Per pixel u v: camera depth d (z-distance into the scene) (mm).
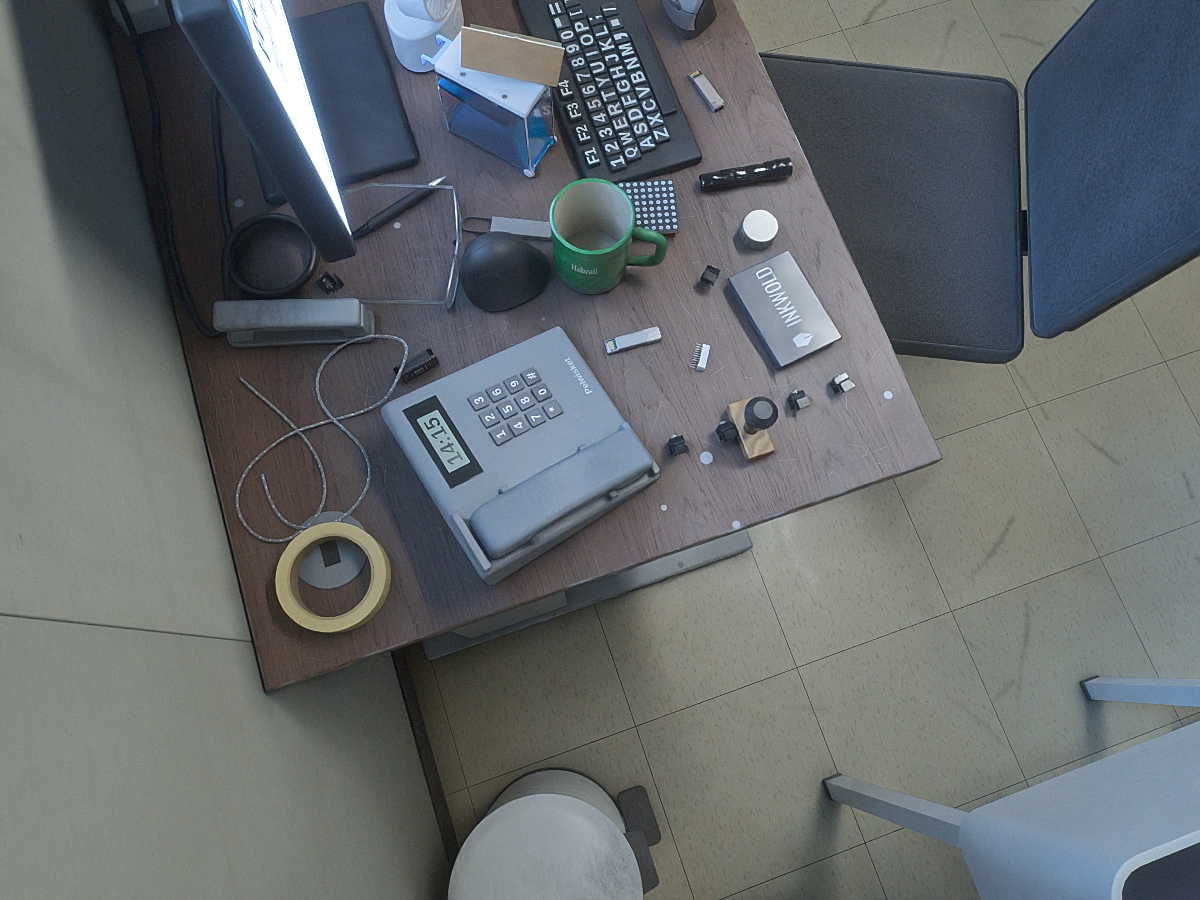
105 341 708
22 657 468
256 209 925
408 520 842
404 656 1505
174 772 591
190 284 901
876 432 876
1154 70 989
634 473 798
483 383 829
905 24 1883
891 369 894
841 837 1455
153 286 864
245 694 758
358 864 912
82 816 475
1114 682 1436
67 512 563
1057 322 1129
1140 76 1014
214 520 821
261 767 741
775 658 1529
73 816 468
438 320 897
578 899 1069
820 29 1874
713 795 1468
